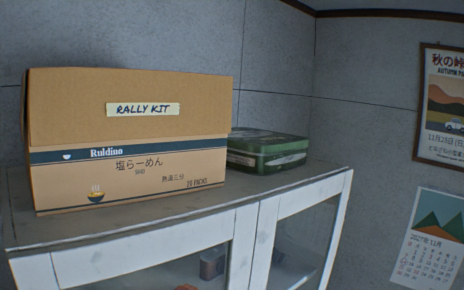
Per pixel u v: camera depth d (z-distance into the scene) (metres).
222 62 0.912
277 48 1.078
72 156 0.362
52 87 0.320
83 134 0.358
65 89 0.332
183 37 0.798
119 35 0.669
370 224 1.119
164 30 0.752
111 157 0.401
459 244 0.804
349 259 1.194
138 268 0.355
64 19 0.560
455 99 0.808
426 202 0.926
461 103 0.791
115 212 0.394
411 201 0.979
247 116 1.032
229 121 0.520
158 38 0.746
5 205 0.346
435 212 0.895
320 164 0.780
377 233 1.093
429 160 0.905
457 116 0.809
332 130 1.235
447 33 0.793
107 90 0.371
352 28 1.102
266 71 1.058
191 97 0.462
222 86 0.499
